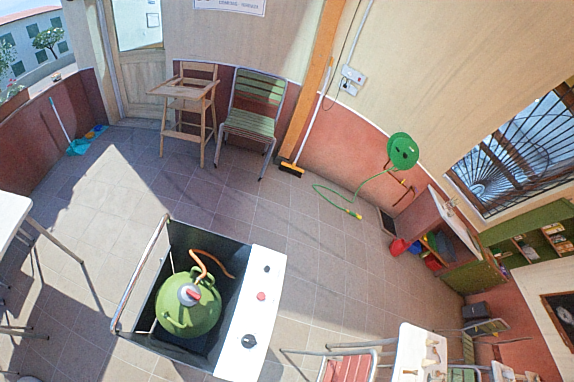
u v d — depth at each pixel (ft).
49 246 4.888
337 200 5.438
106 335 3.889
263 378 3.393
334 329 3.694
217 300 2.511
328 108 3.682
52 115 5.252
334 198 5.473
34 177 5.819
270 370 3.457
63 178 6.097
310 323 3.831
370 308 3.782
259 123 4.256
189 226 2.145
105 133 7.243
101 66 4.950
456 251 2.450
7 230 2.264
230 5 2.032
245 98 4.580
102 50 4.410
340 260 4.479
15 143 4.374
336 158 4.957
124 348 3.772
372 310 3.747
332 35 1.516
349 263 4.424
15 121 3.920
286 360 3.519
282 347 3.657
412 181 3.263
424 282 3.755
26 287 4.355
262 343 1.540
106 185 5.780
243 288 1.770
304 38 2.154
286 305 4.063
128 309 4.145
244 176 5.806
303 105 3.817
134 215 5.223
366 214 5.204
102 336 3.877
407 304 3.568
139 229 5.024
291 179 5.792
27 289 4.331
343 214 5.177
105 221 5.172
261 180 5.736
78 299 4.240
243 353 1.513
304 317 3.907
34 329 3.871
